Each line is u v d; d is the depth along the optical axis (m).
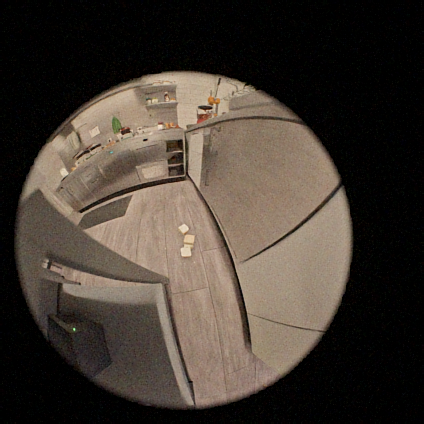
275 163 0.125
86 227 1.005
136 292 0.390
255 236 0.310
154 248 0.779
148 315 0.332
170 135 0.685
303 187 0.078
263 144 0.123
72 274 0.605
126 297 0.372
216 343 0.366
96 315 0.287
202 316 0.492
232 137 0.220
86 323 0.205
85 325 0.182
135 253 0.759
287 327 0.102
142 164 0.987
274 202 0.186
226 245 0.740
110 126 0.478
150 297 0.380
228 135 0.232
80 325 0.159
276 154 0.105
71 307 0.260
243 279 0.445
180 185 1.348
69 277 0.577
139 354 0.204
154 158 0.922
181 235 0.837
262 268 0.299
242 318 0.444
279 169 0.123
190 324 0.465
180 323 0.472
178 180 1.414
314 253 0.082
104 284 0.598
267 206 0.220
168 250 0.765
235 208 0.415
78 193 0.882
